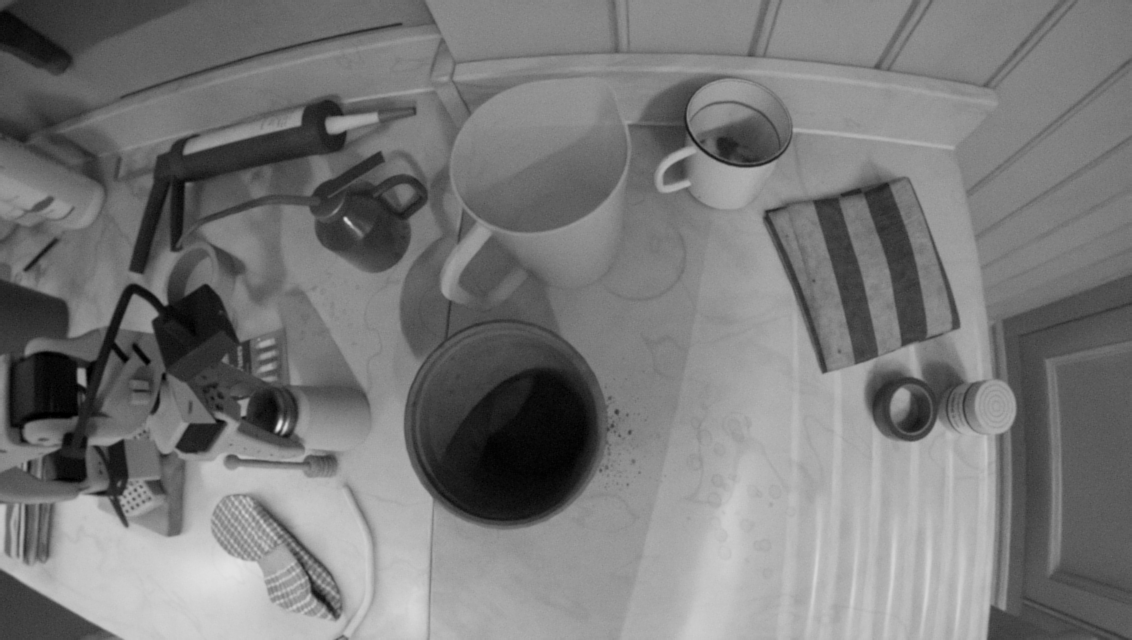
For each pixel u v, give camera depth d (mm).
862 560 324
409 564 361
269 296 429
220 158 426
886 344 352
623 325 385
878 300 355
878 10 275
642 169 412
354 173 332
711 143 409
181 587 375
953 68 311
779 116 334
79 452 161
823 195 390
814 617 319
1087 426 750
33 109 430
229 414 243
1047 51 264
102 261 479
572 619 340
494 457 358
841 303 360
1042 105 321
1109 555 641
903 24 284
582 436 365
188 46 382
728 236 391
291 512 381
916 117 356
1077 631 292
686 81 360
